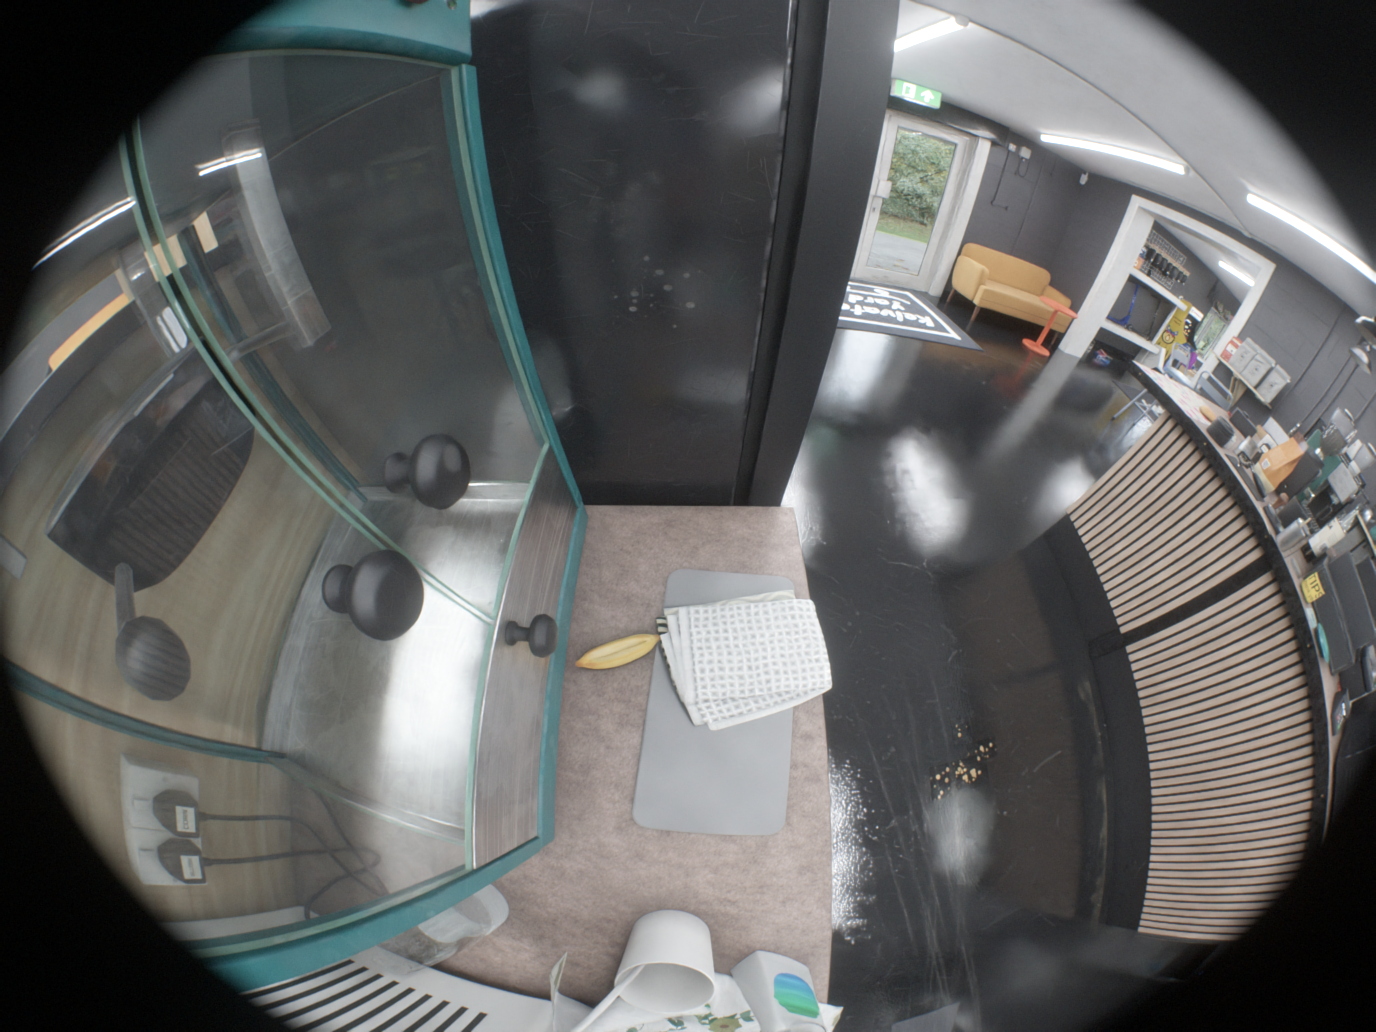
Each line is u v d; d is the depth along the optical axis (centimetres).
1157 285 214.2
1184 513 67.4
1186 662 57.8
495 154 15.5
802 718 33.9
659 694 35.0
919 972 34.6
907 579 126.1
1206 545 58.0
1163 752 52.1
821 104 13.4
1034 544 136.1
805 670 34.4
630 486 49.7
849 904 58.3
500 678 22.1
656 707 34.1
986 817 71.2
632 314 29.1
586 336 30.7
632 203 20.6
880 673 105.4
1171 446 72.0
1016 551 133.8
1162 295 241.0
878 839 71.9
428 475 12.3
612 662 35.5
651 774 29.8
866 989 33.2
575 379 34.8
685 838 25.9
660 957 12.2
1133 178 100.4
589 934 17.7
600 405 37.8
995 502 150.2
